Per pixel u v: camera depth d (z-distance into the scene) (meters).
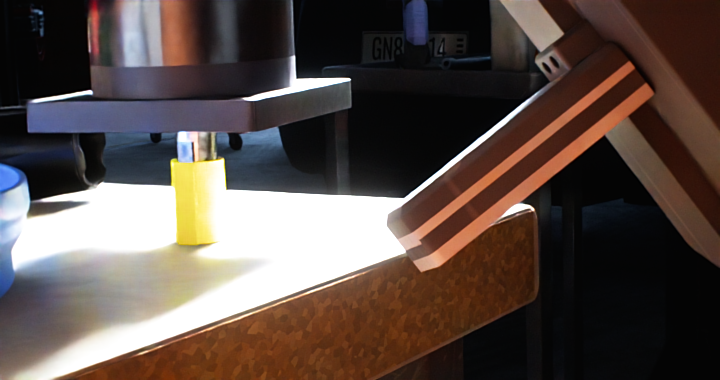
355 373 0.452
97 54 0.484
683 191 0.341
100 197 0.625
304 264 0.460
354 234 0.511
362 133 4.895
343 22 4.918
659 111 0.324
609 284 4.593
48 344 0.367
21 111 0.608
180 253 0.487
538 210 1.877
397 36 4.722
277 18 0.484
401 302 0.475
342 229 0.522
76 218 0.570
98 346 0.363
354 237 0.505
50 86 13.138
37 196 0.609
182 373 0.377
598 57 0.316
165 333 0.375
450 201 0.310
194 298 0.416
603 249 5.177
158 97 0.470
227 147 8.887
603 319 4.133
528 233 0.558
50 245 0.511
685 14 0.307
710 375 3.055
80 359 0.351
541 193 1.876
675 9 0.307
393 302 0.471
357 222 0.536
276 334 0.414
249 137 9.415
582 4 0.321
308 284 0.430
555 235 5.492
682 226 0.355
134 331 0.378
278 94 0.468
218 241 0.505
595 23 0.322
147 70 0.470
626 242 5.292
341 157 2.133
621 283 4.600
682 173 0.340
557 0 0.340
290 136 5.235
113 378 0.354
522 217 0.553
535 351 1.910
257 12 0.475
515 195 0.311
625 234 5.453
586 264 4.924
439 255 0.310
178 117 0.460
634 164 0.355
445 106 4.608
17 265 0.475
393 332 0.472
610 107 0.314
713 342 3.108
